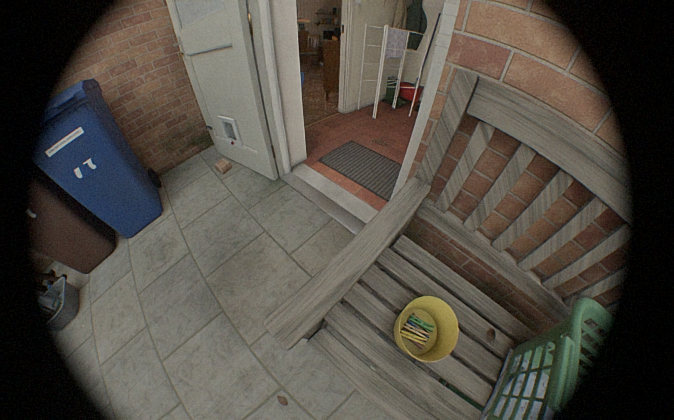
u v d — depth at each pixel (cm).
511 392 23.0
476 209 40.6
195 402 51.5
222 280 90.0
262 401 56.4
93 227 77.3
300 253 101.7
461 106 29.9
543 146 22.8
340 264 32.0
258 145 115.9
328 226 112.9
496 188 34.5
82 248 71.6
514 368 28.2
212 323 75.7
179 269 91.7
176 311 76.8
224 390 57.2
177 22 69.5
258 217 116.5
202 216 116.6
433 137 37.8
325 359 37.1
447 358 35.7
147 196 100.2
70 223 60.6
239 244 104.0
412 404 29.5
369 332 41.0
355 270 31.4
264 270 94.8
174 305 78.6
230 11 53.7
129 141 108.0
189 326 73.1
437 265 51.7
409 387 32.1
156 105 111.3
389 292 47.7
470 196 47.3
